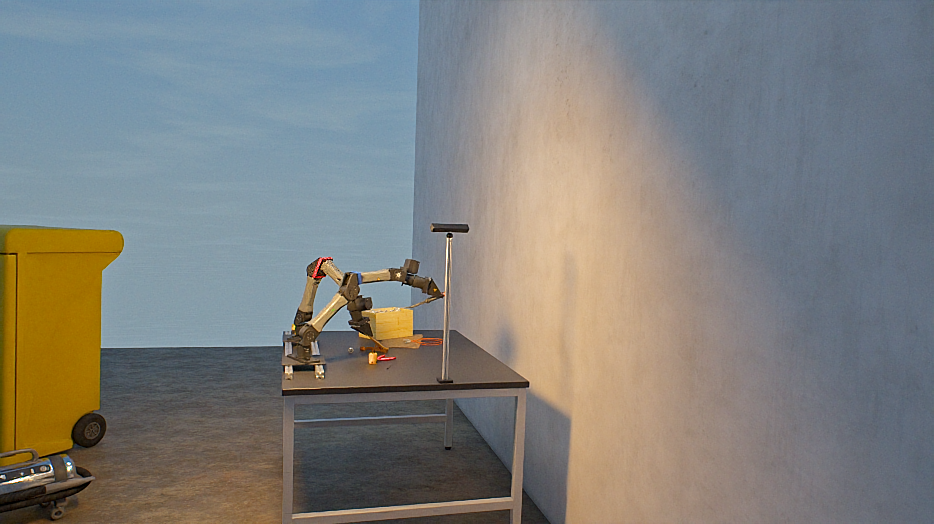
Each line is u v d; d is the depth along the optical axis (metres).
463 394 2.881
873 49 1.448
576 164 3.025
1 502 2.921
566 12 3.175
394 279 3.242
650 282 2.361
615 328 2.619
